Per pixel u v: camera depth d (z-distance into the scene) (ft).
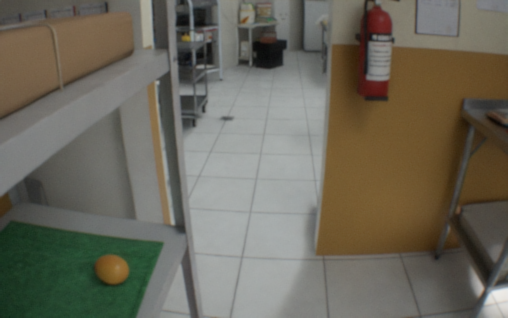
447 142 5.042
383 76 4.420
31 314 1.252
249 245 6.374
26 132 0.681
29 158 0.688
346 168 5.388
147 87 5.060
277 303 4.942
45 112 0.792
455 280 4.852
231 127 12.303
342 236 5.793
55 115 0.792
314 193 8.074
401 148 5.173
